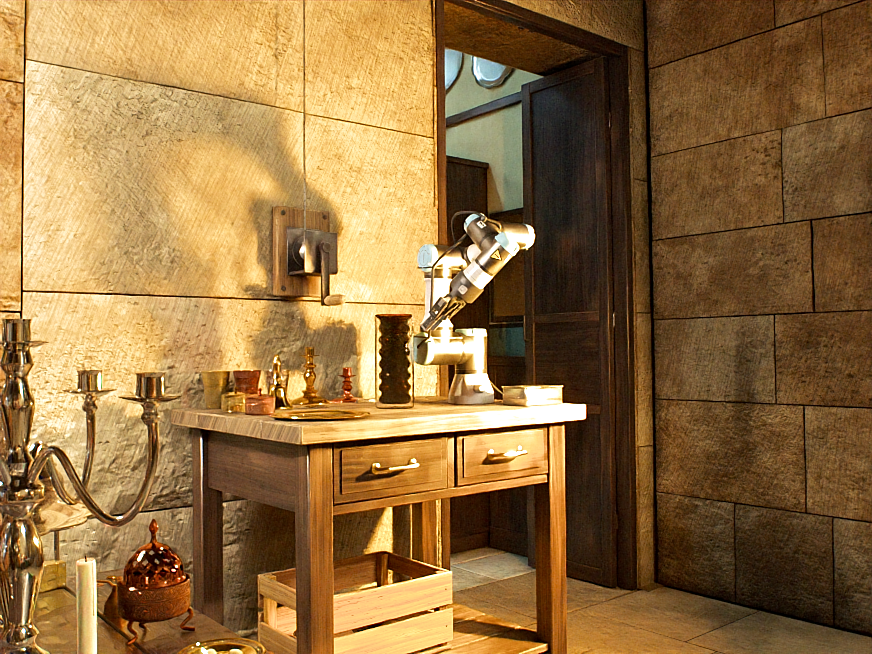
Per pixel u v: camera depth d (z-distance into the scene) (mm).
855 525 2835
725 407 3237
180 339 2192
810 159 2976
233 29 2317
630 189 3451
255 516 2314
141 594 1068
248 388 2172
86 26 2062
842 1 2883
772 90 3100
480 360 2259
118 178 2102
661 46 3484
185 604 1104
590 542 3514
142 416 793
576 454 3580
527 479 2086
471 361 2252
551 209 3707
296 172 2434
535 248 3780
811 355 2966
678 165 3418
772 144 3094
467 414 1899
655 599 3261
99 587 1335
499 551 4091
